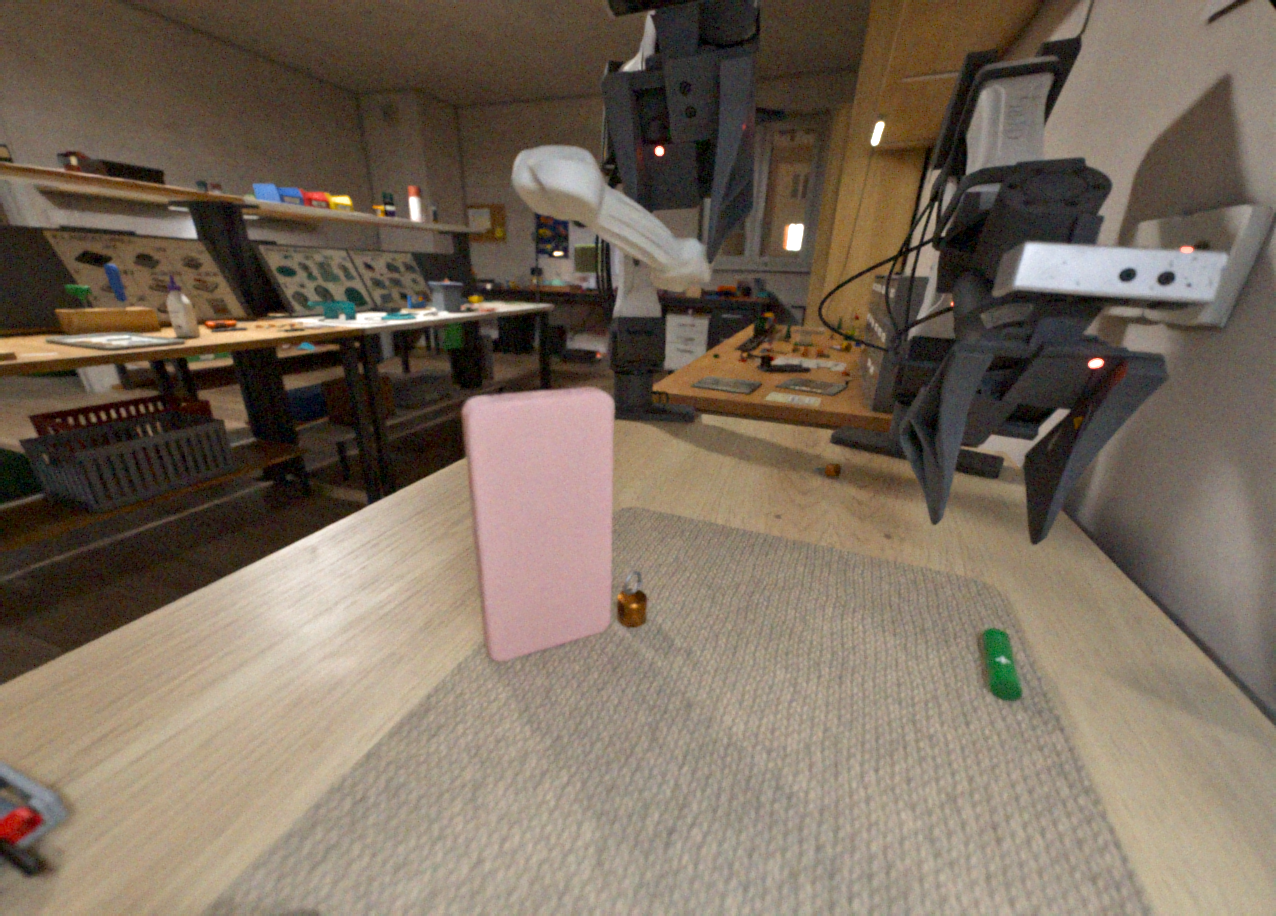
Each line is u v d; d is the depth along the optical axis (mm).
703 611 351
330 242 5233
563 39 3838
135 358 1335
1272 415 339
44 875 200
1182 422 415
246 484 2349
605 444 279
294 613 343
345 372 1976
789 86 4418
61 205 3490
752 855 206
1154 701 293
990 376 356
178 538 1893
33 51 3284
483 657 305
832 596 371
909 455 390
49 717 267
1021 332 321
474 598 363
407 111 5134
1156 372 296
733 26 381
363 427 2057
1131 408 311
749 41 399
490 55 4178
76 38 3451
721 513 499
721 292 4665
